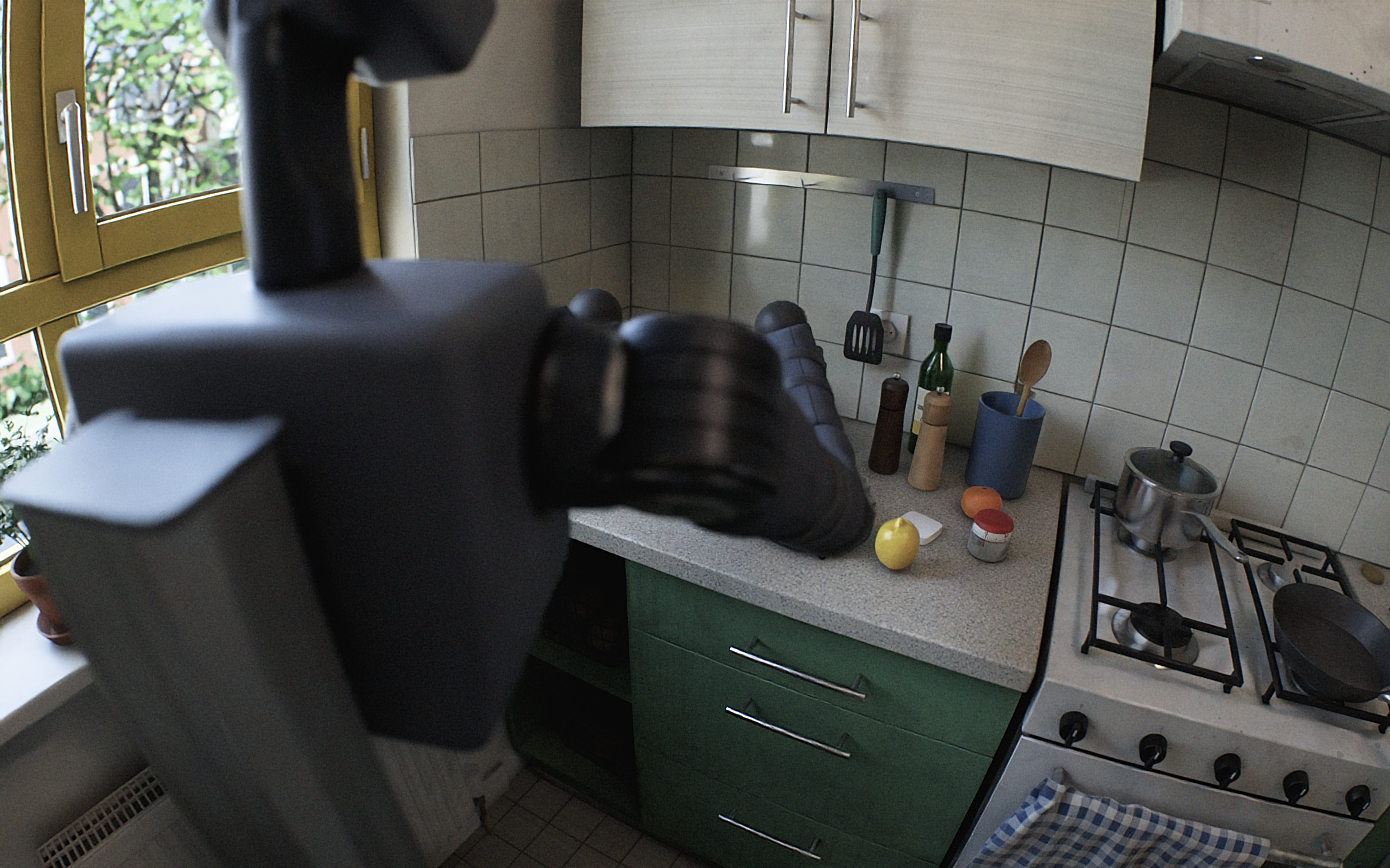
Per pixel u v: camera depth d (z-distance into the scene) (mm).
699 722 1126
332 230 324
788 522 493
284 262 314
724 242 1388
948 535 1030
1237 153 849
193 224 704
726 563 952
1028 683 769
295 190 301
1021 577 933
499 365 305
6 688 469
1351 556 966
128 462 220
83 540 194
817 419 752
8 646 522
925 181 1146
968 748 878
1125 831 694
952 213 1147
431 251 1016
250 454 234
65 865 514
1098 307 1082
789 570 942
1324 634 722
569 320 386
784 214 1302
